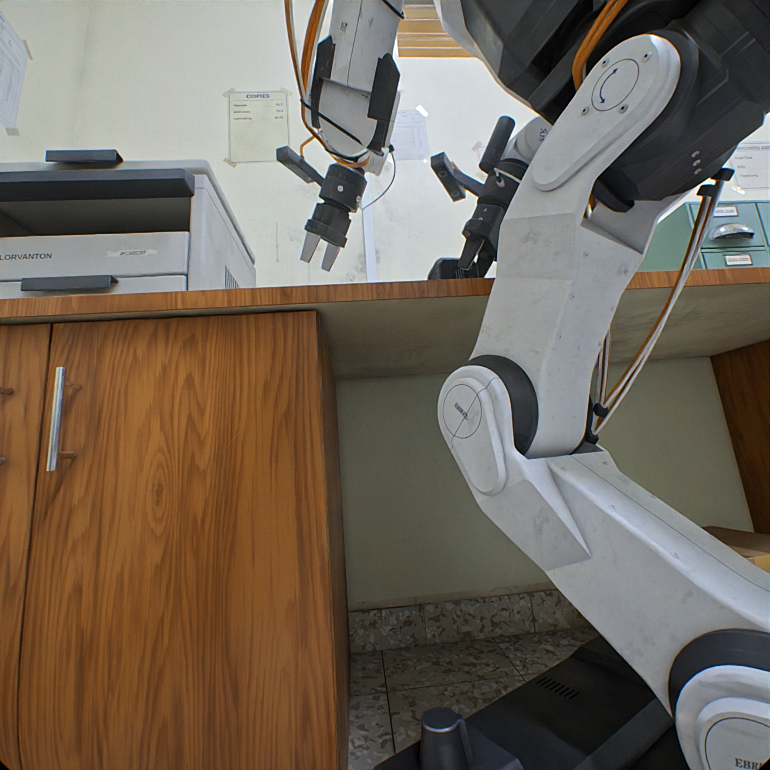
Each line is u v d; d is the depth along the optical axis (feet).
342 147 2.039
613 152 1.217
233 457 1.843
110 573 1.707
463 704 2.611
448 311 2.230
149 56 4.616
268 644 1.689
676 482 3.842
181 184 2.324
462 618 3.526
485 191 2.408
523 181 1.475
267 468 1.843
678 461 3.888
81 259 2.302
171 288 2.293
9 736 1.552
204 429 1.862
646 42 1.114
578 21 1.416
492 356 1.631
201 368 1.921
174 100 4.512
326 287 1.968
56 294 2.241
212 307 1.909
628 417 3.951
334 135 1.978
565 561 1.353
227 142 4.440
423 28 6.464
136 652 1.650
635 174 1.287
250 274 3.496
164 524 1.762
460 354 3.228
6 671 1.604
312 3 4.941
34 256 2.287
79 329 1.923
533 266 1.510
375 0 1.586
